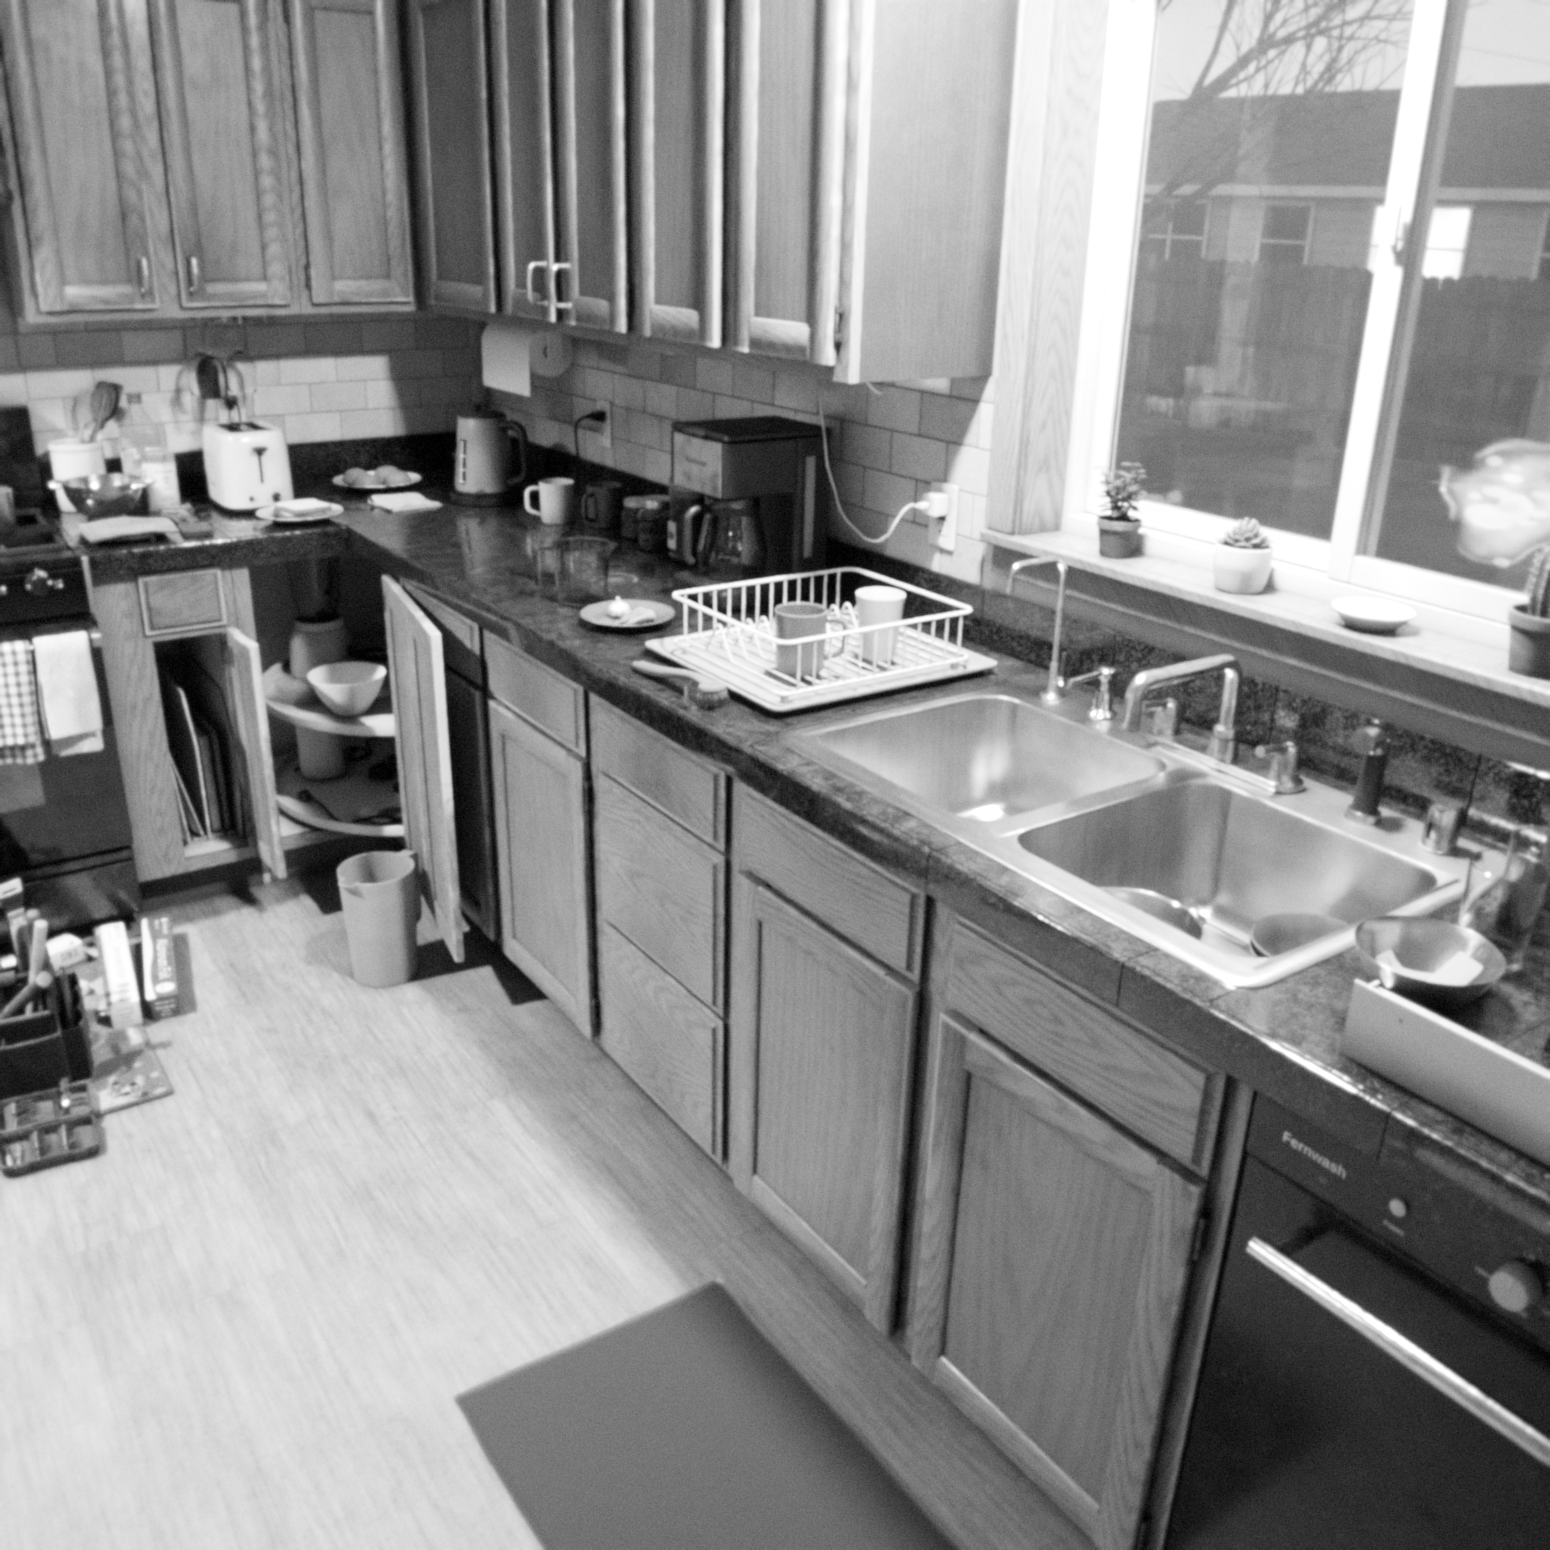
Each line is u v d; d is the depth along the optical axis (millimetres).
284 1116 2603
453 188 3135
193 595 3076
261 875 3481
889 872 1733
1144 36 2039
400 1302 2164
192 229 3098
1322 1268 1292
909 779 2106
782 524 2613
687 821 2132
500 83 2825
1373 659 1784
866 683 2193
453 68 3014
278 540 3131
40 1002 2730
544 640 2409
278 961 3139
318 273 3287
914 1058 1773
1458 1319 1176
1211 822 1848
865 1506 1830
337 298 3331
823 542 2628
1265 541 1955
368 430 3800
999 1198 1675
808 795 1810
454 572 2816
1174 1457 1521
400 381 3806
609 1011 2531
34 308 2987
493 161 2968
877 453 2559
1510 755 1669
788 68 2055
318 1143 2530
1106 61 2066
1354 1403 1290
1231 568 1950
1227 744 1873
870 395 2542
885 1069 1813
